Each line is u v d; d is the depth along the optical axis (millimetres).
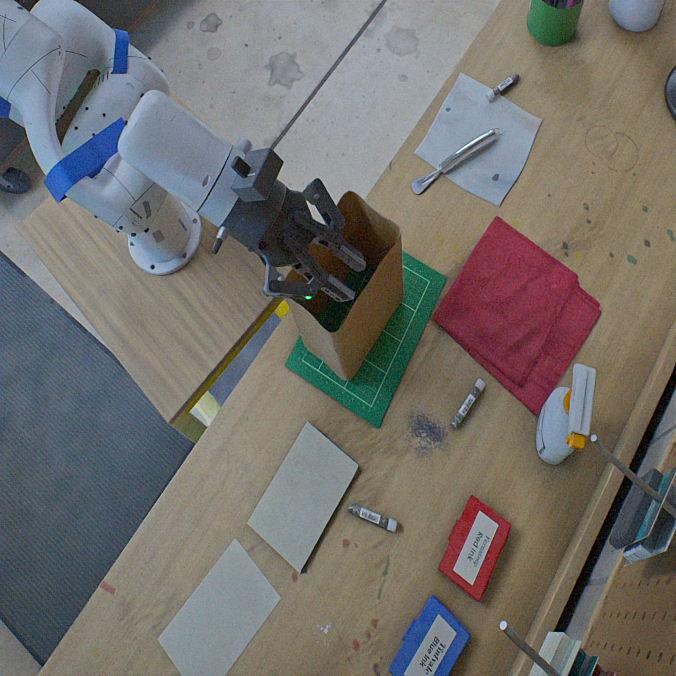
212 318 1130
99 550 1849
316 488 1033
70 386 2027
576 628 859
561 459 999
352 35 2497
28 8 1962
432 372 1103
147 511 1883
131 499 1897
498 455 1050
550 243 1182
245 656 959
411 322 1134
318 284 800
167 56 2493
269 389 1103
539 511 1017
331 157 2302
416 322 1133
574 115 1280
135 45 2518
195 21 2551
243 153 774
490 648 951
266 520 1018
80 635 977
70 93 920
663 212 1196
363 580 990
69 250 1189
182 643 967
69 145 908
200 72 2459
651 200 1206
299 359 1117
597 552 966
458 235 1195
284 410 1089
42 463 1944
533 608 968
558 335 1116
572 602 957
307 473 1042
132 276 1165
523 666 881
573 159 1244
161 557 1012
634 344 1108
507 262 1166
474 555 978
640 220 1192
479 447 1055
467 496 1029
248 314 1131
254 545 1014
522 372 1093
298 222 790
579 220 1197
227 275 1159
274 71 2448
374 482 1042
